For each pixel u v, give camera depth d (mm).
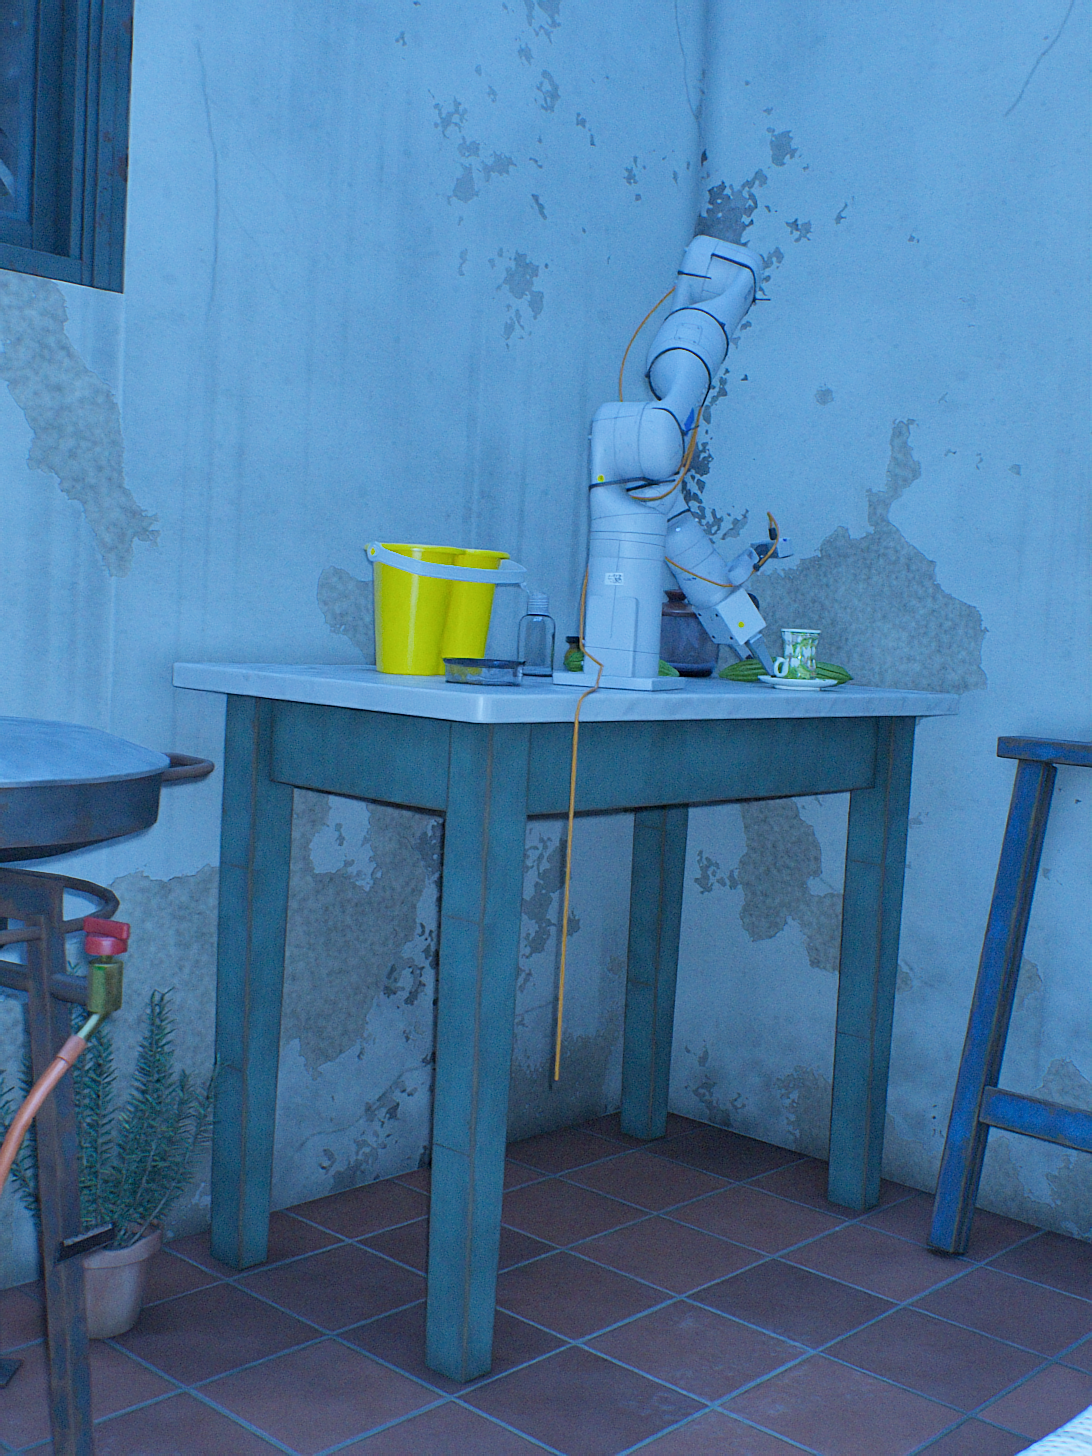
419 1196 2369
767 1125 2702
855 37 2560
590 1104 2769
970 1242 2307
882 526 2541
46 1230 1390
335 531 2256
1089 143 2308
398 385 2317
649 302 2701
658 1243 2240
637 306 2680
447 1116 1804
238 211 2094
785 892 2672
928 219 2479
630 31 2609
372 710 1787
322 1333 1909
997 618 2413
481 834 1757
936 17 2466
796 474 2646
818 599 2621
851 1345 1954
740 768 2120
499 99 2413
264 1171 2087
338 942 2325
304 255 2177
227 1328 1909
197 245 2054
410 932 2427
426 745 1844
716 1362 1890
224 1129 2083
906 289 2506
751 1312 2032
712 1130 2750
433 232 2340
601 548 1974
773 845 2686
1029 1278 2189
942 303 2466
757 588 2700
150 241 2004
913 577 2505
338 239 2216
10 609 1910
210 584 2113
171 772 1577
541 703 1736
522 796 1789
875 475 2548
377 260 2269
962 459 2447
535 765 1832
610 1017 2788
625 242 2644
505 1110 1813
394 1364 1841
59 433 1937
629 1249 2213
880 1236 2311
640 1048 2679
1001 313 2402
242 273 2107
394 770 1881
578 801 1891
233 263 2096
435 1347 1830
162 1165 1880
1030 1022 2387
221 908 2072
